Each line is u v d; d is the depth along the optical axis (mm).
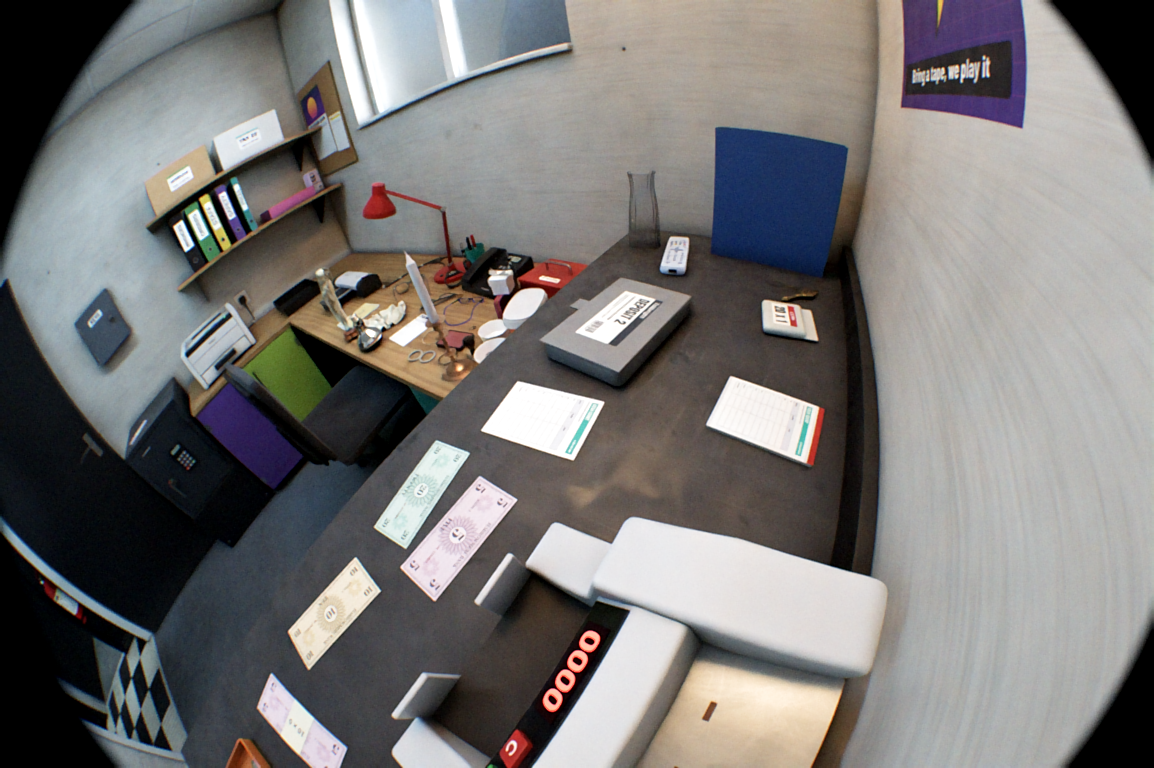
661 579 166
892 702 112
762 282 699
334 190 1567
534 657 241
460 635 298
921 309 277
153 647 625
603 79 695
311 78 967
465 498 416
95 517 484
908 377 290
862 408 369
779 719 120
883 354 384
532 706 147
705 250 830
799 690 128
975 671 66
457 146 1043
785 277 709
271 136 996
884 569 217
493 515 396
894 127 345
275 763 143
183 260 965
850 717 141
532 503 405
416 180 1250
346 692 240
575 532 293
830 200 570
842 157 493
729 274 732
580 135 848
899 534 217
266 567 1178
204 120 710
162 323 944
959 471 159
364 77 1010
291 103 1117
